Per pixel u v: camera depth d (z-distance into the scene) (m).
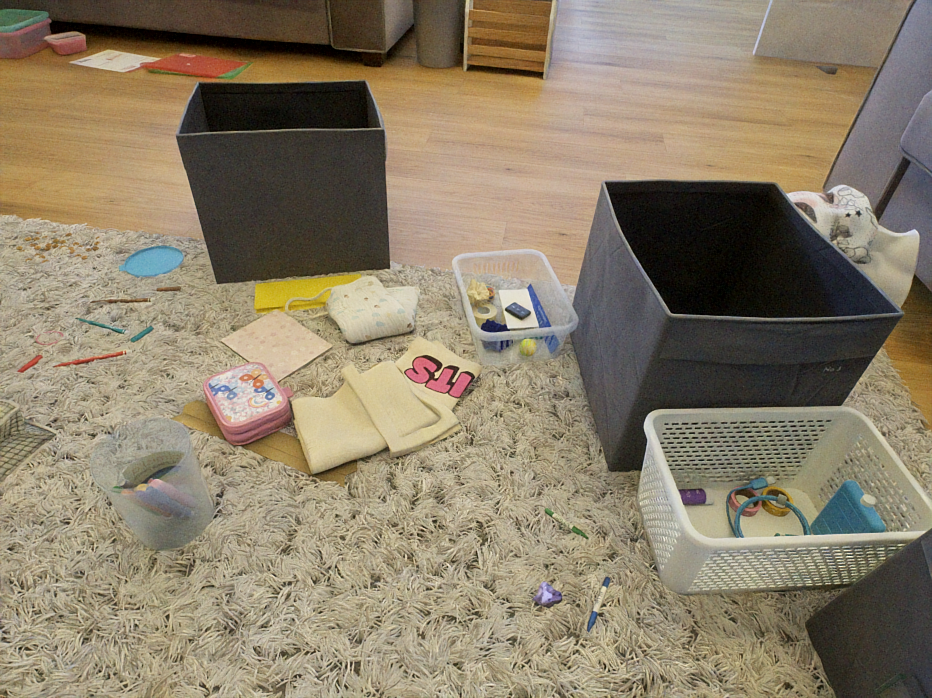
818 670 0.716
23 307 1.165
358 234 1.256
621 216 1.048
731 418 0.821
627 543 0.840
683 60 2.807
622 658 0.715
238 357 1.086
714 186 1.026
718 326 0.726
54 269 1.259
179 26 2.472
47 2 2.486
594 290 1.011
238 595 0.754
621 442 0.884
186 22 2.457
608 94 2.371
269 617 0.734
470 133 1.990
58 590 0.740
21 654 0.690
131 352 1.081
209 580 0.767
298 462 0.916
